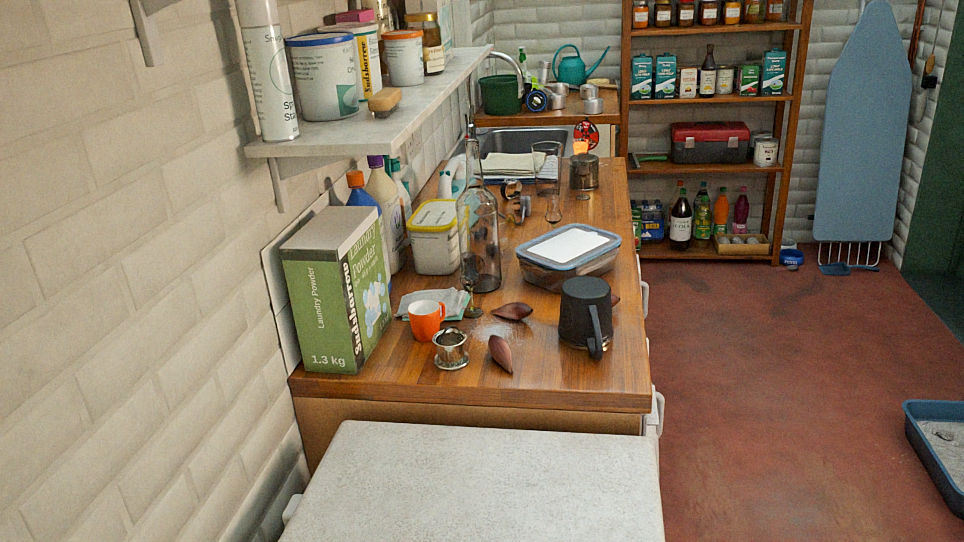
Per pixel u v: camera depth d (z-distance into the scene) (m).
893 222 3.215
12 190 0.603
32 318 0.630
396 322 1.307
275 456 1.118
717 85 3.156
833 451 2.173
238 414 1.000
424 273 1.488
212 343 0.930
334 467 1.034
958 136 2.910
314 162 1.076
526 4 3.329
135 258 0.770
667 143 3.510
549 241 1.437
